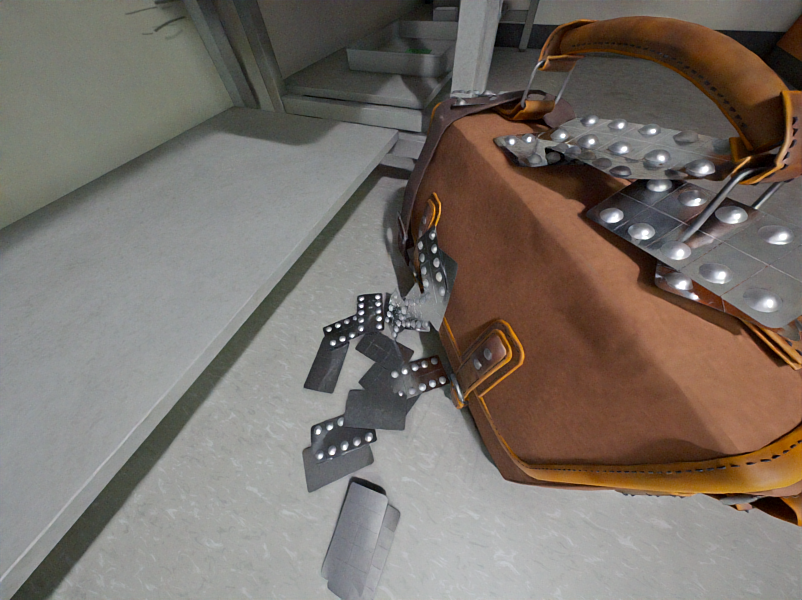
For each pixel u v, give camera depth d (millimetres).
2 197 419
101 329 290
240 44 678
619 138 152
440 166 304
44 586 299
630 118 937
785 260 115
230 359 453
